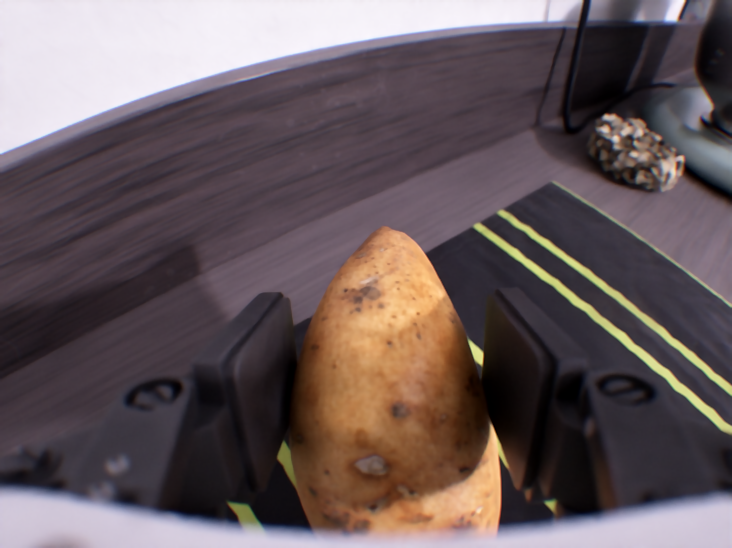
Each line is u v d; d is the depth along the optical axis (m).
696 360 0.172
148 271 0.186
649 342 0.182
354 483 0.072
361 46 0.191
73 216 0.143
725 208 0.276
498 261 0.221
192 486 0.053
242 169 0.187
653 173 0.266
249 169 0.190
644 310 0.197
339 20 0.186
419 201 0.260
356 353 0.078
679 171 0.266
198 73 0.160
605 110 0.386
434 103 0.245
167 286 0.199
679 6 0.457
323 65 0.179
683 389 0.161
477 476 0.077
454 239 0.233
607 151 0.285
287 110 0.183
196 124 0.158
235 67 0.169
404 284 0.088
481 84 0.262
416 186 0.273
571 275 0.214
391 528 0.071
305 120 0.193
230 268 0.215
